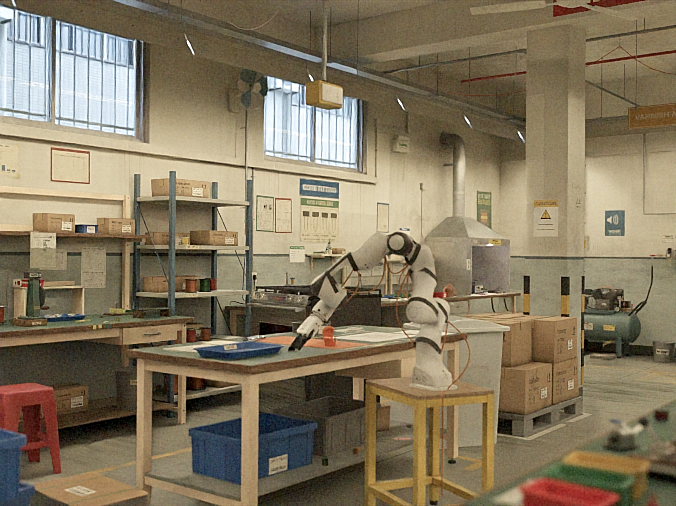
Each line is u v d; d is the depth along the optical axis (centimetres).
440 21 700.6
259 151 727.2
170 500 391.8
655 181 977.4
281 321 572.5
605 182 1014.7
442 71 966.2
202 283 627.1
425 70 950.1
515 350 557.1
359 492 407.6
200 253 671.7
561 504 132.7
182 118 655.3
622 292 962.5
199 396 610.6
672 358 921.4
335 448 409.7
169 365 362.5
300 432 381.0
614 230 1006.9
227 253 696.3
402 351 421.6
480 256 1007.0
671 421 222.4
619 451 187.7
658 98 975.9
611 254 1009.5
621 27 773.9
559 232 645.9
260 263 729.1
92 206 588.2
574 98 652.3
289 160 768.9
